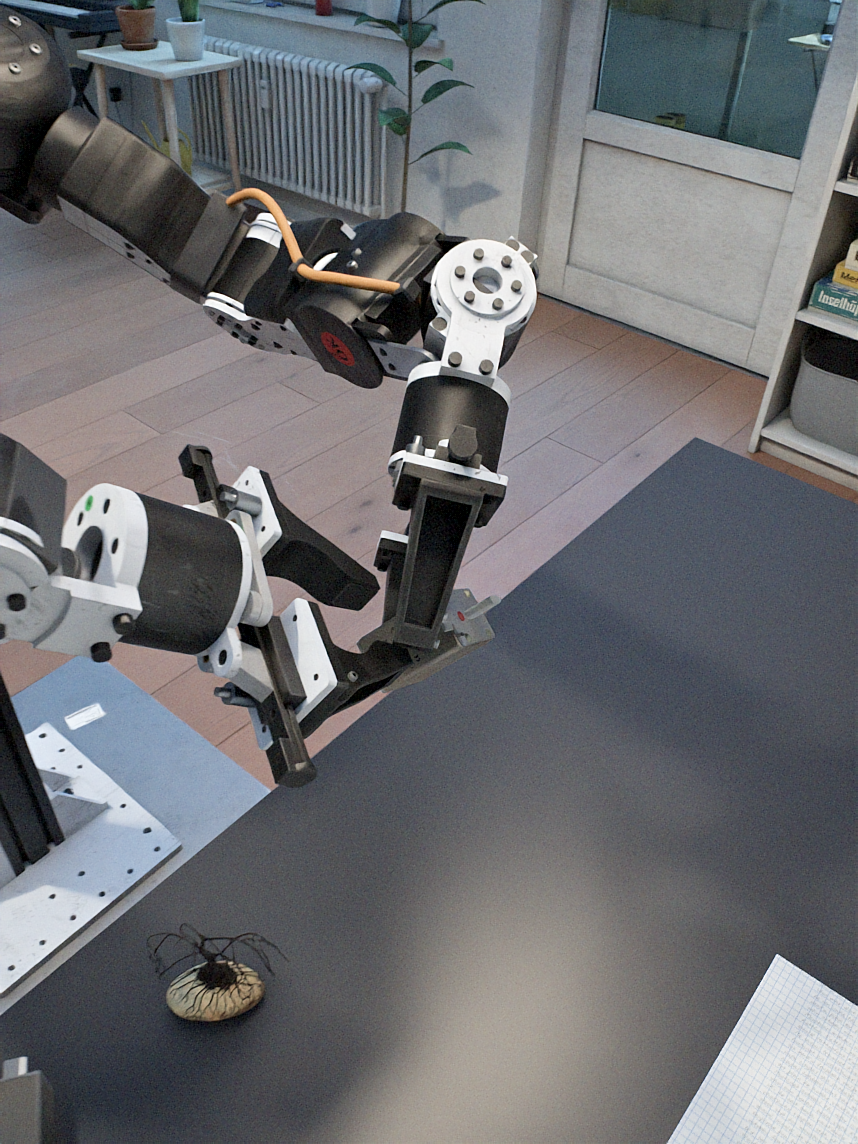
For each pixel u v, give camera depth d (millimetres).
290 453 2408
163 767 1034
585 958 573
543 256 3184
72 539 341
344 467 2366
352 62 3205
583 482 2353
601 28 2669
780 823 657
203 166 4033
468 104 2972
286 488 2284
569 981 561
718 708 742
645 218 2877
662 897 608
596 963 571
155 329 2953
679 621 822
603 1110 502
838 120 2348
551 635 802
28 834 895
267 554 391
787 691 759
